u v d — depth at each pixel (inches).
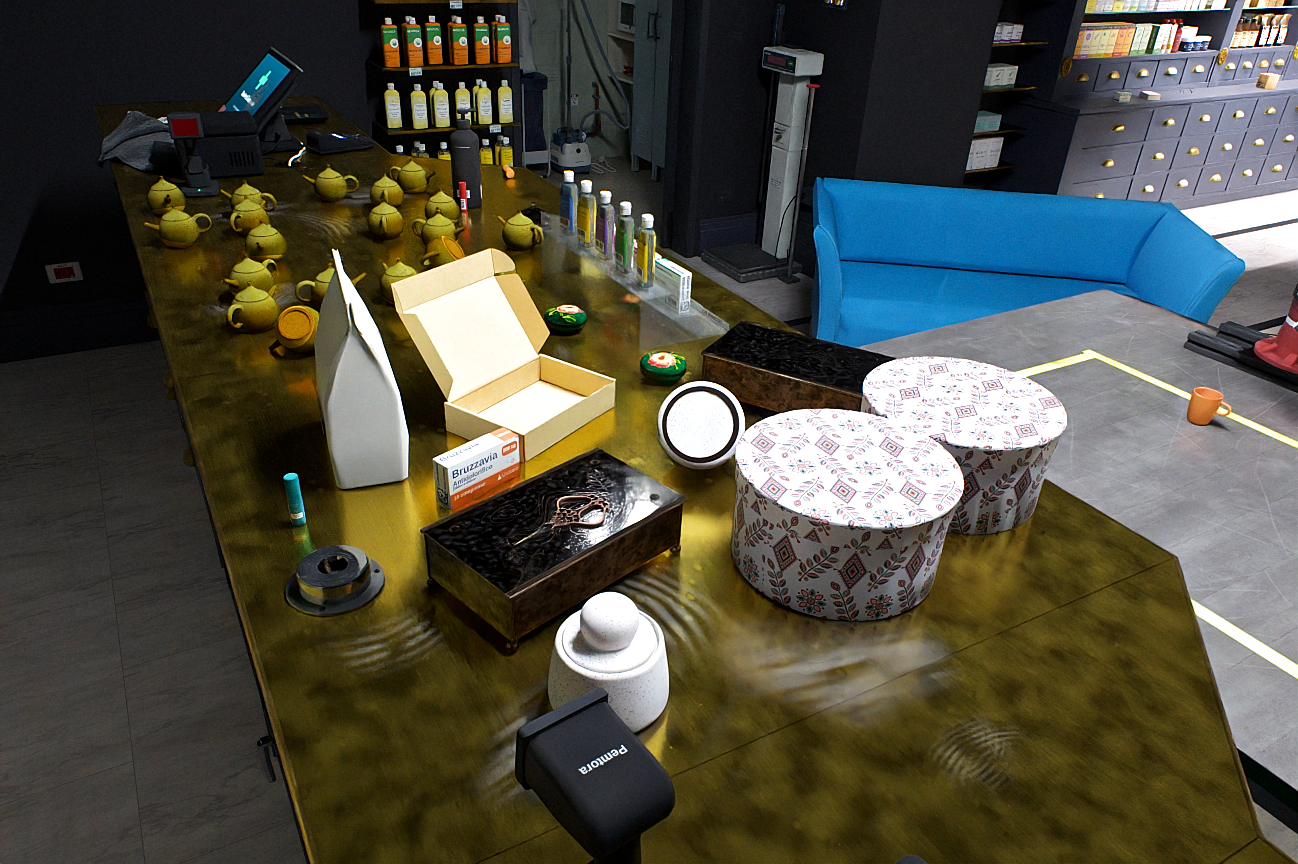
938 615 40.13
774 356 55.10
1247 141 257.33
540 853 29.44
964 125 192.85
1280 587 57.67
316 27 151.57
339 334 43.68
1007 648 38.51
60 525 114.22
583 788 22.68
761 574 40.42
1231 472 69.48
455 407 50.87
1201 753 34.11
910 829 30.76
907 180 192.04
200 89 147.56
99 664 94.47
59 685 91.86
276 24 148.61
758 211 212.83
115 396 142.85
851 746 33.68
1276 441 73.92
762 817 30.92
